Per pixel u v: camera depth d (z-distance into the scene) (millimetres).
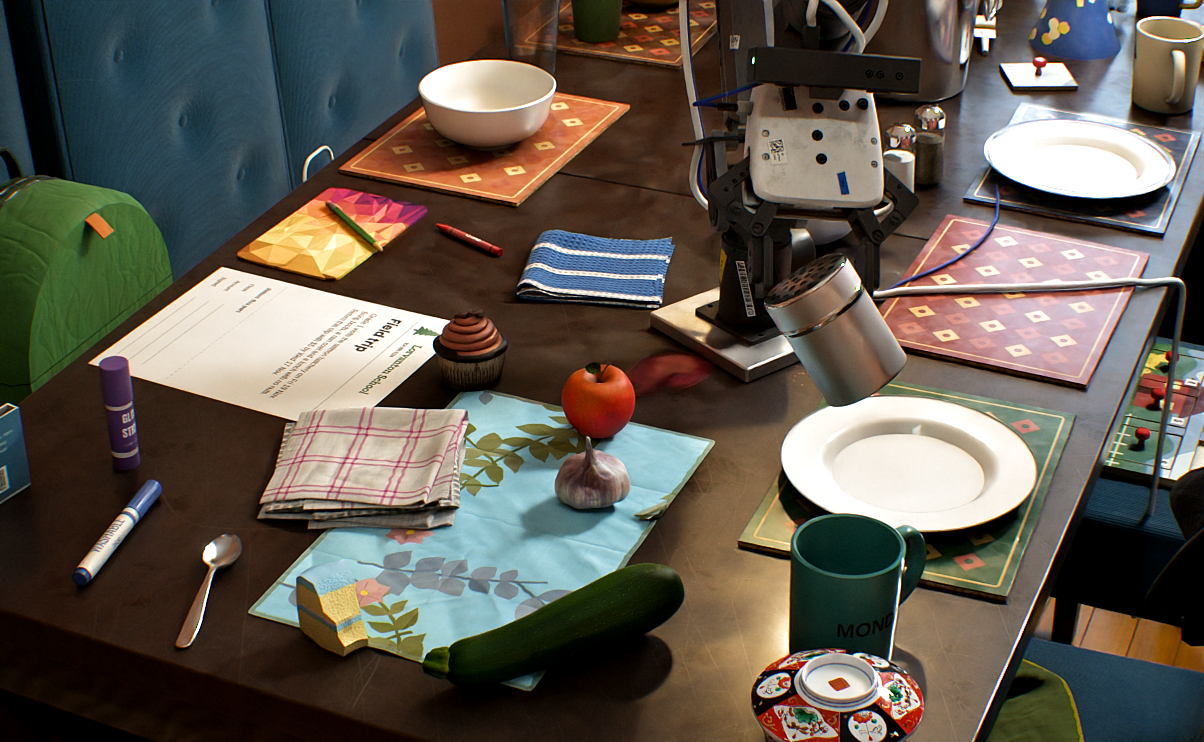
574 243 2118
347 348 1947
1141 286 2064
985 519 1664
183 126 2516
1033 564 1649
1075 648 2021
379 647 1551
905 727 1381
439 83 2361
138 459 1769
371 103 2926
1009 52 2615
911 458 1768
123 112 2385
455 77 2375
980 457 1762
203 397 1869
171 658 1538
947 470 1752
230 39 2561
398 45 2979
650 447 1799
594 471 1690
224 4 2554
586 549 1665
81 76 2315
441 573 1635
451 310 2013
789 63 1526
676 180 2271
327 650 1550
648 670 1533
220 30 2543
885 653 1522
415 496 1690
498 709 1493
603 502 1693
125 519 1672
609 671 1532
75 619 1577
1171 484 2245
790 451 1753
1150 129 2396
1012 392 1882
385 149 2329
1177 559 1431
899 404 1821
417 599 1605
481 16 4065
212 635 1564
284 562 1648
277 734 1572
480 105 2388
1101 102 2477
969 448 1775
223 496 1729
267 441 1805
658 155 2328
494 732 1470
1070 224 2184
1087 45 2595
